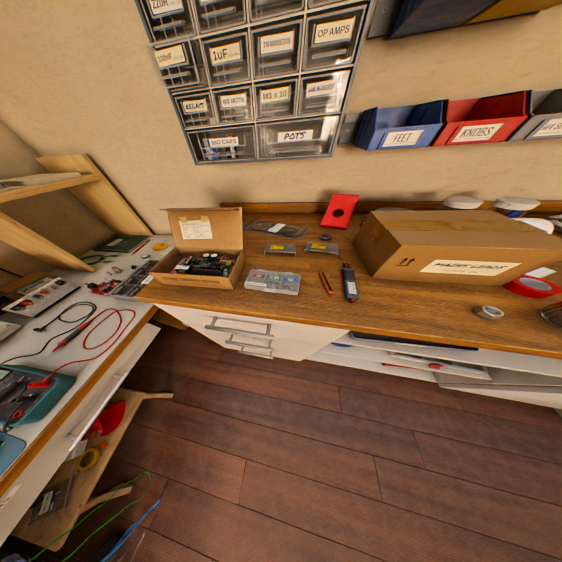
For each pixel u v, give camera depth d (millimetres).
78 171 607
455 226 276
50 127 530
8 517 269
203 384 876
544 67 294
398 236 266
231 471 640
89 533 559
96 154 580
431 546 501
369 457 643
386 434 687
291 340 453
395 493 576
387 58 315
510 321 240
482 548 493
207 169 555
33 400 297
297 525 543
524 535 503
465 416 711
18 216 596
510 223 271
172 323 1033
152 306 492
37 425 294
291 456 659
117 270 612
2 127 541
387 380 831
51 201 671
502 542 497
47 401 303
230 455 673
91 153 580
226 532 542
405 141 302
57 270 680
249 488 607
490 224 273
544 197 456
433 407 741
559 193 442
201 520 563
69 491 497
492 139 279
